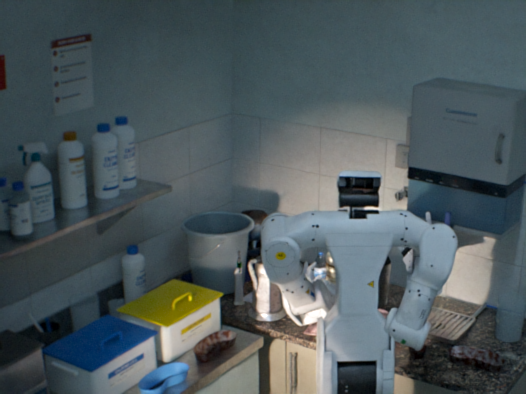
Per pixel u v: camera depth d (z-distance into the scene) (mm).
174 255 3529
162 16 3094
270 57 3472
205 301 2990
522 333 3232
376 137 3381
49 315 2939
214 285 3339
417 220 2443
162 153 3300
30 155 2691
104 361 2562
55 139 2776
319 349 2499
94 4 2766
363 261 2438
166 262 3491
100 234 3069
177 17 3172
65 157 2666
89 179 2968
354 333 2500
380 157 3406
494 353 2992
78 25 2728
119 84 2989
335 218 2404
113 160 2812
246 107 3612
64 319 3004
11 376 2309
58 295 2963
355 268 2440
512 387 2910
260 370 3294
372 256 2437
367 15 3214
